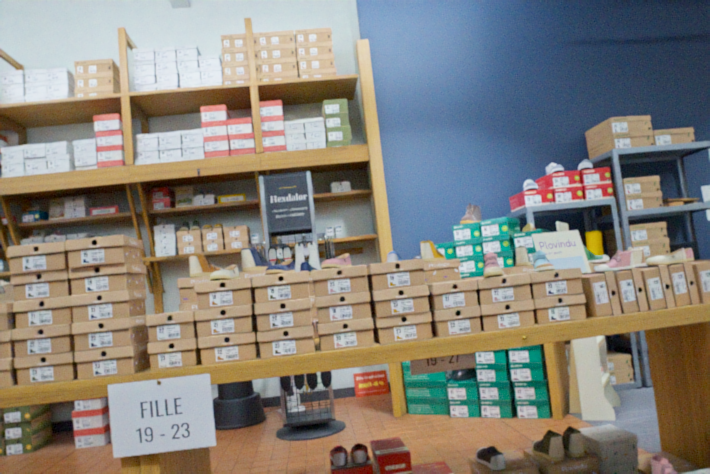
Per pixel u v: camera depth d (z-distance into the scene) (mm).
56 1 5158
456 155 4651
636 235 4193
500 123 4710
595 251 4256
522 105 4743
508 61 4772
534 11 4838
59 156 4516
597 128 4473
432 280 2289
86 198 4782
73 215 4710
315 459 3281
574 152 4740
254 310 1802
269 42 4811
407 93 4669
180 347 1706
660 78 4876
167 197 4792
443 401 3989
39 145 4503
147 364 1822
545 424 3462
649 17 4927
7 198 4550
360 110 5251
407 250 4539
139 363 1741
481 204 4627
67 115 4818
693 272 1880
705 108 4884
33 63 5084
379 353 1715
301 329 1728
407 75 4685
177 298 4985
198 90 4608
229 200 4861
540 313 1814
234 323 1729
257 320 1718
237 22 5279
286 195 3943
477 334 1746
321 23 5346
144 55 4717
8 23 5101
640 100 4839
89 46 5142
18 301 1687
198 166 4518
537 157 4708
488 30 4785
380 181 4531
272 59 4803
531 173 4689
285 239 4833
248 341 1728
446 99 4692
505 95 4739
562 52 4822
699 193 4799
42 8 5141
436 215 4587
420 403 4085
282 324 1722
